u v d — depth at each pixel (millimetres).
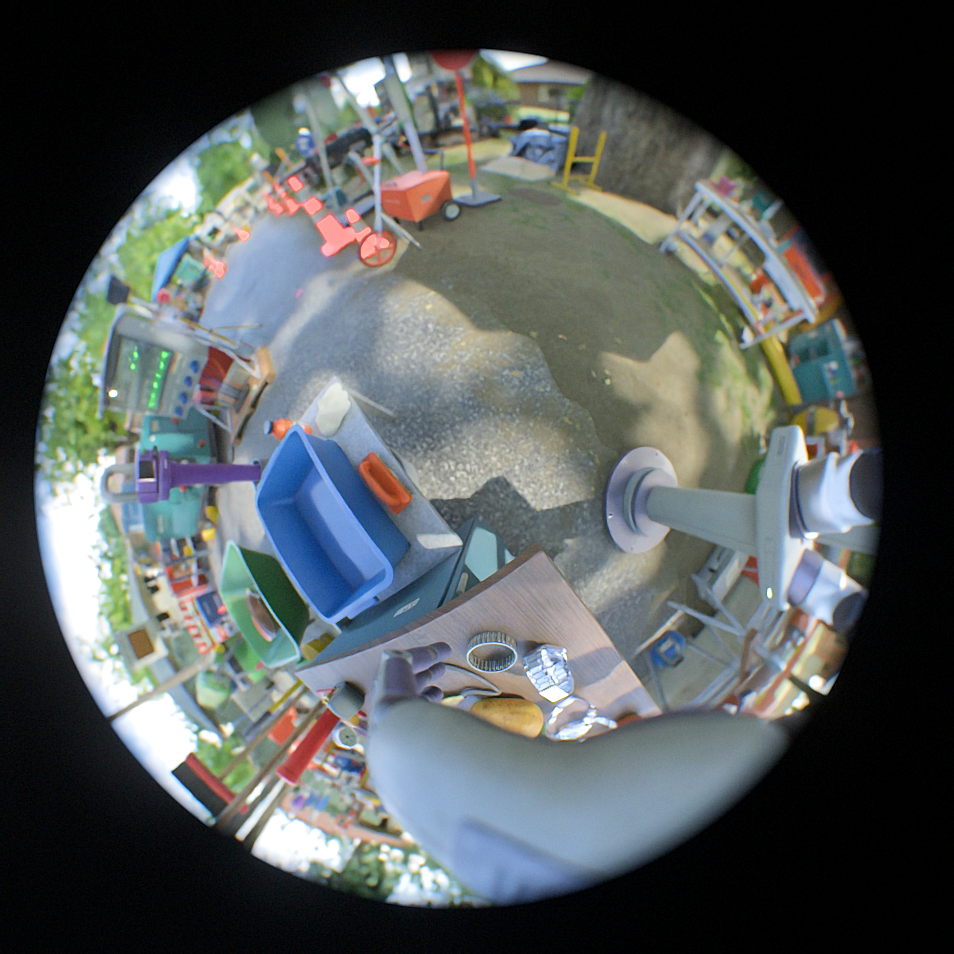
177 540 1086
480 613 196
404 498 496
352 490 464
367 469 465
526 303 894
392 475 506
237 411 1134
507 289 904
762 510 124
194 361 515
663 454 771
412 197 601
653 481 708
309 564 491
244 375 1061
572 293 843
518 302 900
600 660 175
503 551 760
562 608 183
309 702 1415
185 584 1308
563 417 900
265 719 267
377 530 441
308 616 743
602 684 173
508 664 179
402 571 550
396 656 85
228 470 362
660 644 763
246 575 762
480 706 172
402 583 552
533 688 189
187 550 1178
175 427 715
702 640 590
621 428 853
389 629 288
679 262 584
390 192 563
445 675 206
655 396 803
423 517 535
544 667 143
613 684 170
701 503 394
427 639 206
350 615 399
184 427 817
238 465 403
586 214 716
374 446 549
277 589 653
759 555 127
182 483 217
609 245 735
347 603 436
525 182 744
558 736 127
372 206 944
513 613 191
